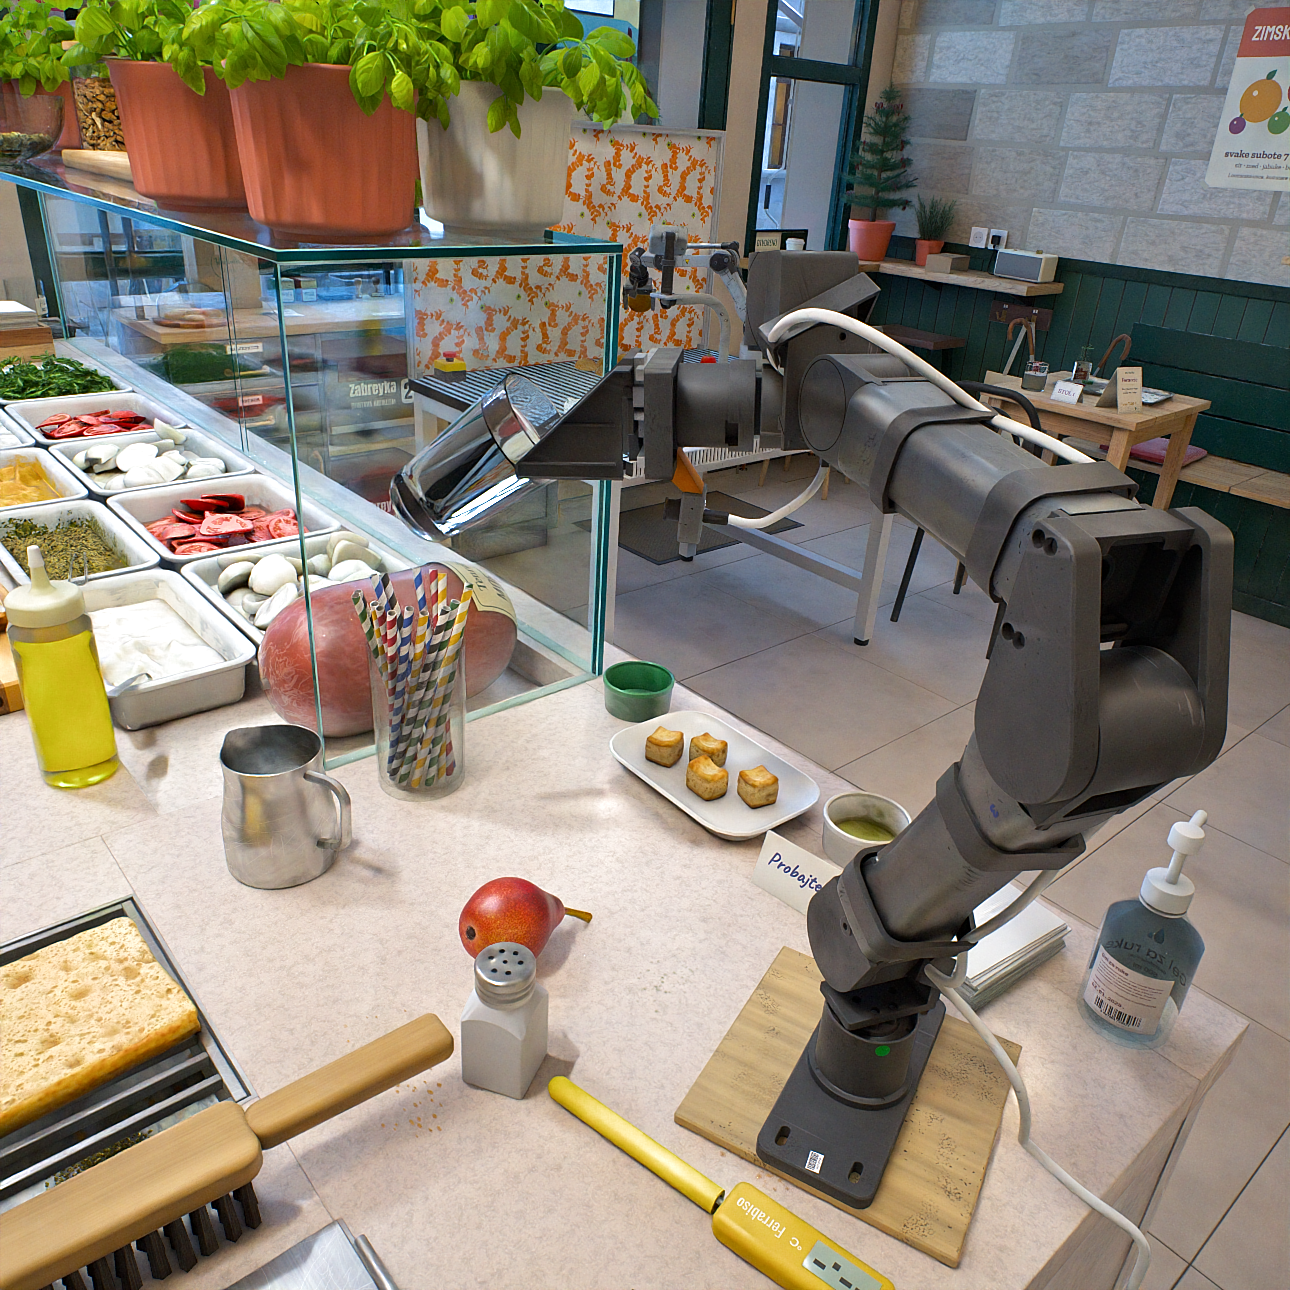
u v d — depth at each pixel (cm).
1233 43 379.5
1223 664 44.1
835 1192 61.9
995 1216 62.8
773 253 63.8
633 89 91.9
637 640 335.2
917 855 55.9
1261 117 378.3
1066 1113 69.9
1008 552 46.1
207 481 171.8
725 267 271.2
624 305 307.4
